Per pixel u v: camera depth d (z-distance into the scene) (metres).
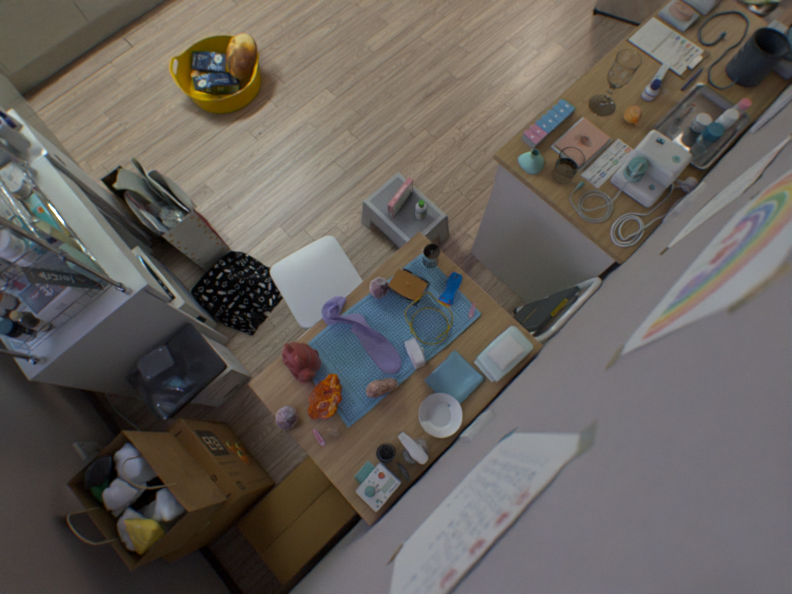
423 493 0.835
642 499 0.201
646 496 0.200
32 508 1.153
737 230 0.452
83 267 1.097
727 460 0.172
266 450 1.835
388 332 1.222
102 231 1.353
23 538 1.059
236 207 2.169
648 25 1.532
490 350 1.168
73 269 1.118
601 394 0.394
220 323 1.997
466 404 1.166
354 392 1.175
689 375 0.269
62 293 1.150
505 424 0.703
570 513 0.251
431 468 1.088
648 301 0.553
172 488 1.181
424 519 0.608
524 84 2.372
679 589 0.139
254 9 2.551
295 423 1.156
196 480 1.338
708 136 1.336
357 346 1.212
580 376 0.530
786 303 0.237
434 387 1.169
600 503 0.231
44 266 1.135
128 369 1.551
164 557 1.363
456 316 1.234
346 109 2.334
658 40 1.512
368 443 1.140
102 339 1.333
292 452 1.832
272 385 1.186
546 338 1.271
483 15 2.520
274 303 2.017
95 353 1.356
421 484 0.984
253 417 1.874
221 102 2.236
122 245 1.438
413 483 1.152
